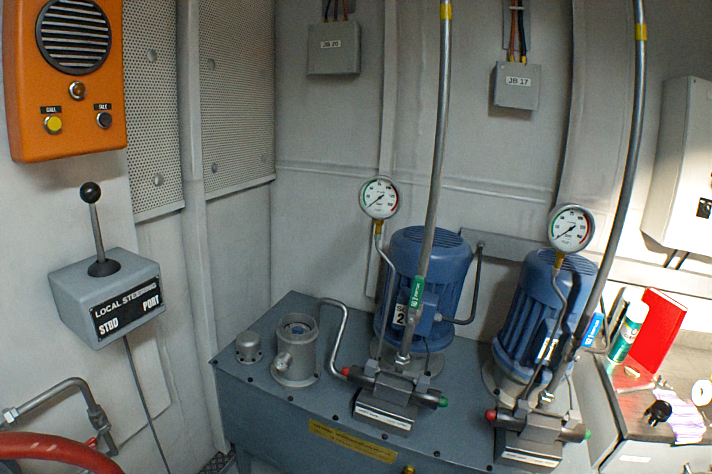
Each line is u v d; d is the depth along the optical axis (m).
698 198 0.397
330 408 0.748
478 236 0.863
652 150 0.542
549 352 0.552
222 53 0.874
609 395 0.515
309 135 1.130
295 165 1.194
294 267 1.324
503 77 0.703
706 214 0.385
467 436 0.614
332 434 0.740
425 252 0.611
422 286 0.592
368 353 0.948
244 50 0.954
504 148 0.799
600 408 0.533
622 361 0.561
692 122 0.373
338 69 0.933
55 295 0.509
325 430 0.749
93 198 0.483
